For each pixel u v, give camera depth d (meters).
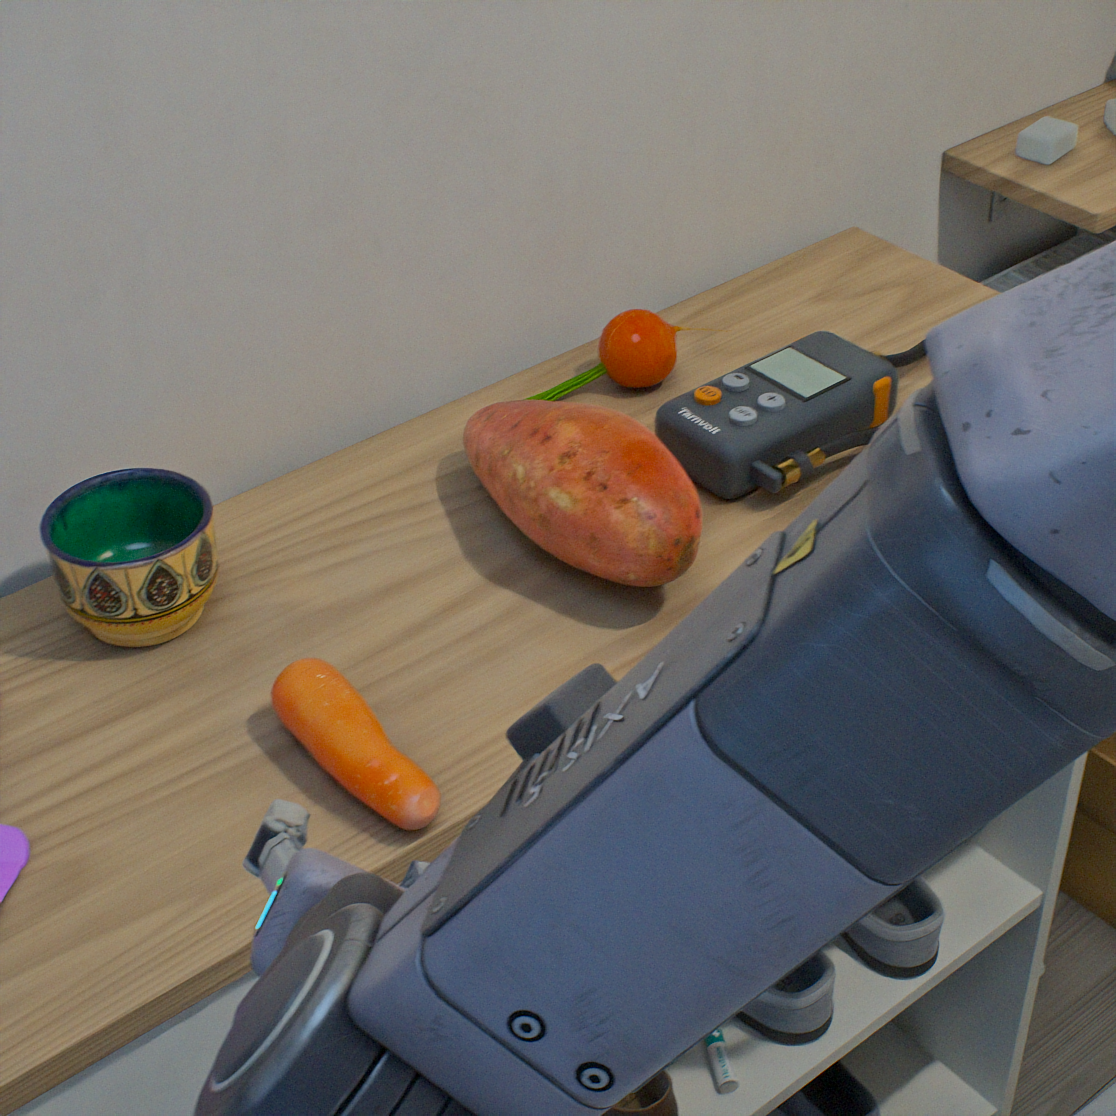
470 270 1.133
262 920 0.474
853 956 1.390
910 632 0.267
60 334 0.963
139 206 0.958
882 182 1.363
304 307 1.061
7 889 0.817
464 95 1.065
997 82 1.398
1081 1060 1.739
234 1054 0.357
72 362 0.976
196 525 0.977
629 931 0.307
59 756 0.891
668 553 0.927
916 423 0.272
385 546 1.026
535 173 1.130
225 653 0.953
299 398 1.091
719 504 1.052
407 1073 0.348
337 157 1.027
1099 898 1.870
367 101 1.022
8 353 0.948
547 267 1.176
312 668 0.883
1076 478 0.245
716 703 0.284
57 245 0.937
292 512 1.055
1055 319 0.267
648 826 0.295
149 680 0.936
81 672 0.943
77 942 0.795
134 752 0.893
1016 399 0.255
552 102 1.112
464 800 0.861
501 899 0.313
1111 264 0.270
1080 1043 1.755
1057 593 0.257
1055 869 1.422
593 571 0.962
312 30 0.977
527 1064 0.327
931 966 1.373
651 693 0.307
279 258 1.033
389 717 0.909
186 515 0.980
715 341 1.203
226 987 0.804
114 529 0.989
